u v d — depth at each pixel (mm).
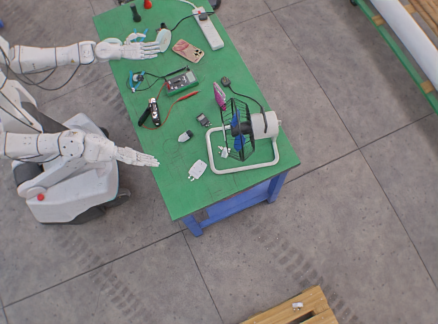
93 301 2174
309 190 2382
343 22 2812
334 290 2177
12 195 2399
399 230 2285
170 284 2207
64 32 2833
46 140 1342
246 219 2329
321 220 2318
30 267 2241
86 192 2009
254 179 1582
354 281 2191
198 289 2195
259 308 2153
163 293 2189
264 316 2005
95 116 2579
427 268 2200
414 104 2573
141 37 1831
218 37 1784
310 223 2314
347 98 2592
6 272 2230
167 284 2207
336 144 2481
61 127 1796
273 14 2843
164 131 1660
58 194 2007
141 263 2249
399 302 2139
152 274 2227
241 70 1755
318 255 2248
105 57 1584
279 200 2365
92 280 2216
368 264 2222
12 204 2379
